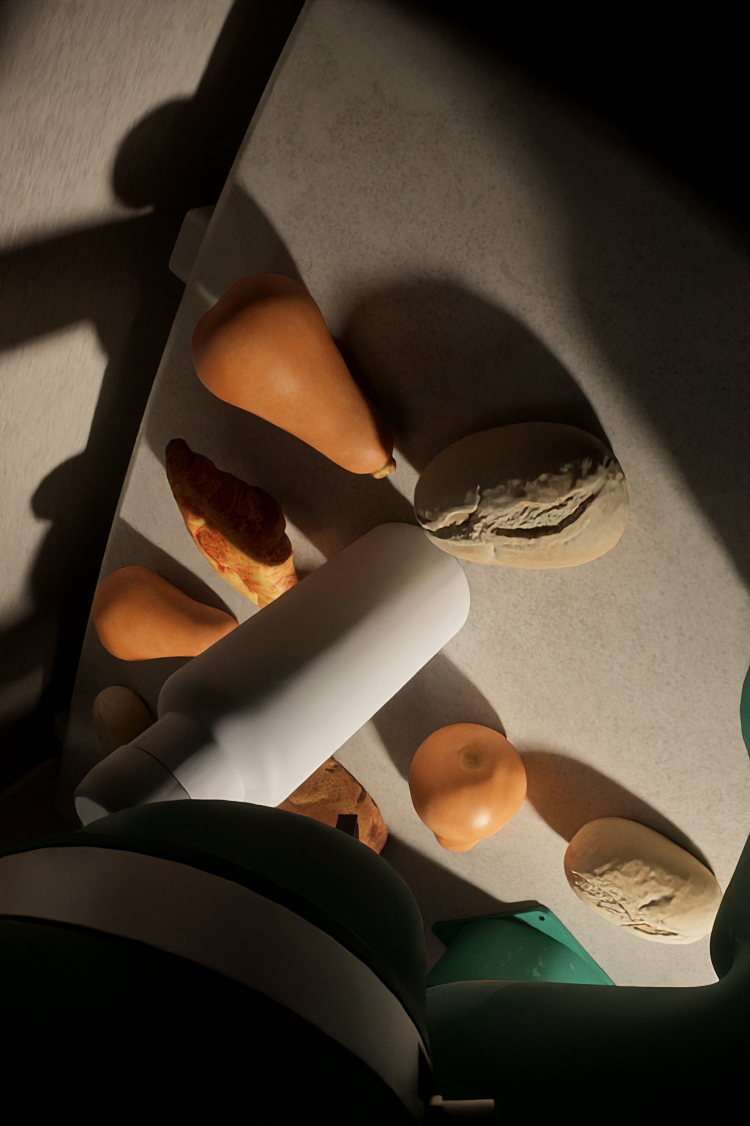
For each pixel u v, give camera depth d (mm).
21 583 708
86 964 64
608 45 521
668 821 437
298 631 362
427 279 380
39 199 403
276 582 482
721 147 410
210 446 512
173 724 323
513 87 315
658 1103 130
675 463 351
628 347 341
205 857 93
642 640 398
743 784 398
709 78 793
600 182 314
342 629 372
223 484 458
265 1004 70
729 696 382
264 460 490
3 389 501
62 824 1094
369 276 396
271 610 378
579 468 342
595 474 342
